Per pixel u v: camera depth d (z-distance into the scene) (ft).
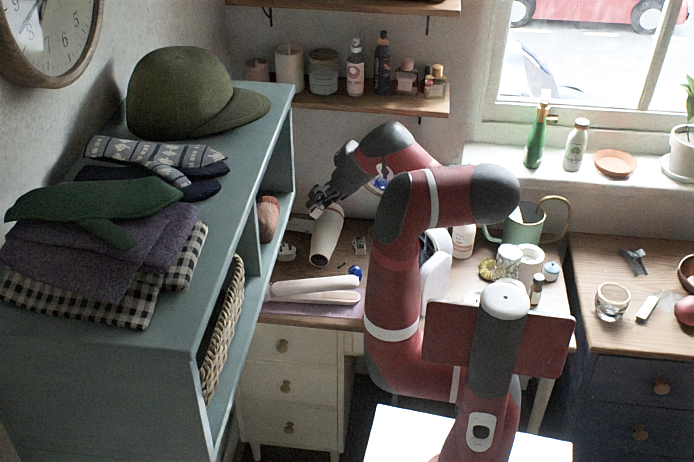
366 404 8.054
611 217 6.614
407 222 3.708
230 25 5.866
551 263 6.094
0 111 2.789
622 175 6.275
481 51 6.186
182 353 2.477
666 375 5.690
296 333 5.946
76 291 2.510
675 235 6.653
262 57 6.016
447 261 5.679
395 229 3.736
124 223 2.693
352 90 5.686
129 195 2.761
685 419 6.003
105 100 3.715
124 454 3.003
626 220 6.615
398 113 5.598
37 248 2.639
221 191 3.235
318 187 5.411
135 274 2.646
